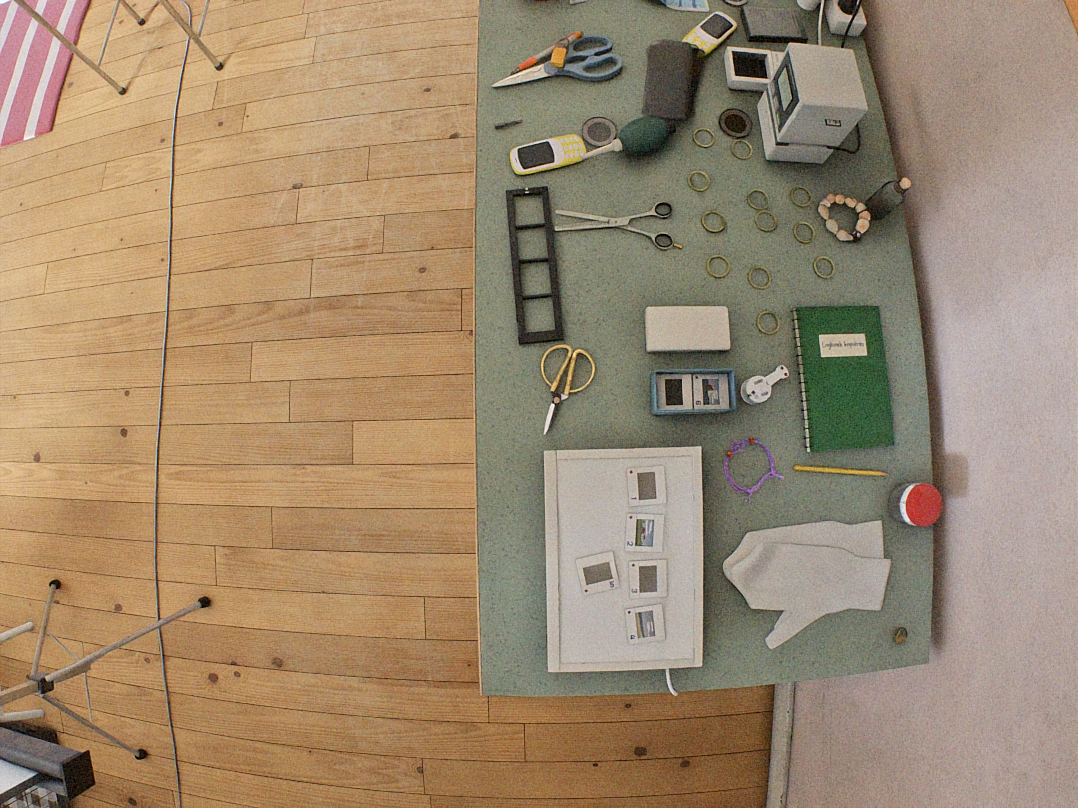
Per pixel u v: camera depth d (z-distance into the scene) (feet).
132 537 5.210
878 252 2.663
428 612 5.011
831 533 2.545
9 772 2.274
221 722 5.003
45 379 5.425
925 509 2.347
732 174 2.733
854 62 2.201
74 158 5.670
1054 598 1.769
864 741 3.192
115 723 5.049
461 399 5.161
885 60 2.749
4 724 4.990
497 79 2.841
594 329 2.698
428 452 5.134
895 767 2.783
